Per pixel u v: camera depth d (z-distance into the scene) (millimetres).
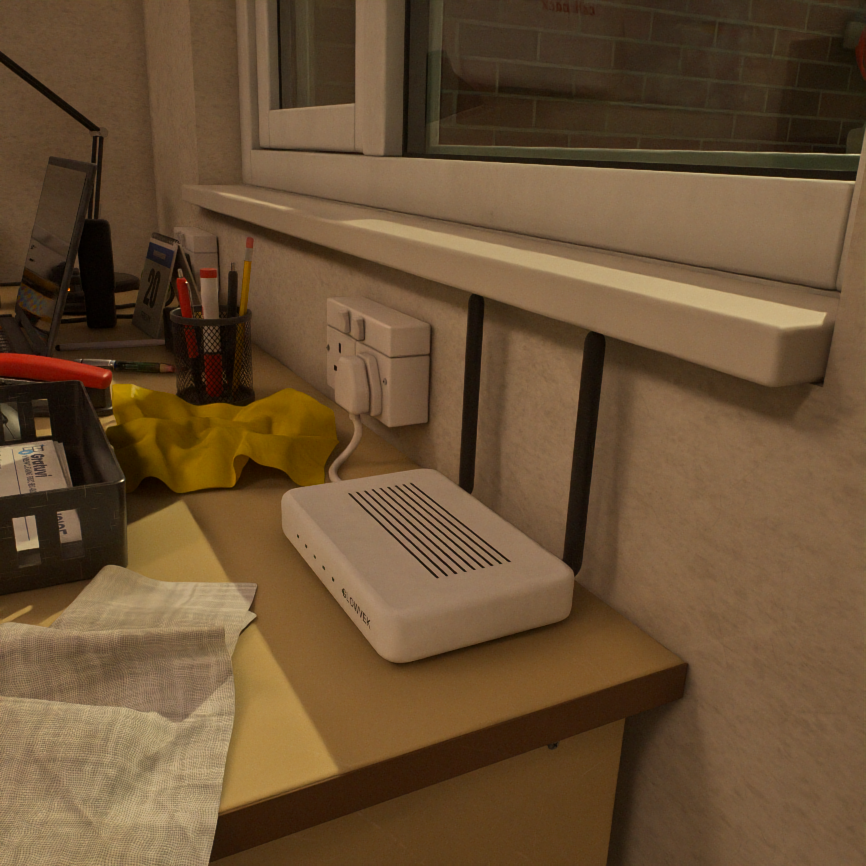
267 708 411
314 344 954
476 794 431
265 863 379
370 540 512
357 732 396
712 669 449
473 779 426
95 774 349
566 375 533
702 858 474
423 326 682
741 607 425
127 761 359
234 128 1356
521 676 443
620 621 499
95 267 1190
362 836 402
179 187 1494
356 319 709
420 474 619
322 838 391
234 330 887
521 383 581
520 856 463
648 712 501
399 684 433
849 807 381
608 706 441
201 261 1285
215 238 1285
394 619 433
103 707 378
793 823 412
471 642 458
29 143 1573
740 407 409
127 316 1290
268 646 461
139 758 364
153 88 1592
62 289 909
